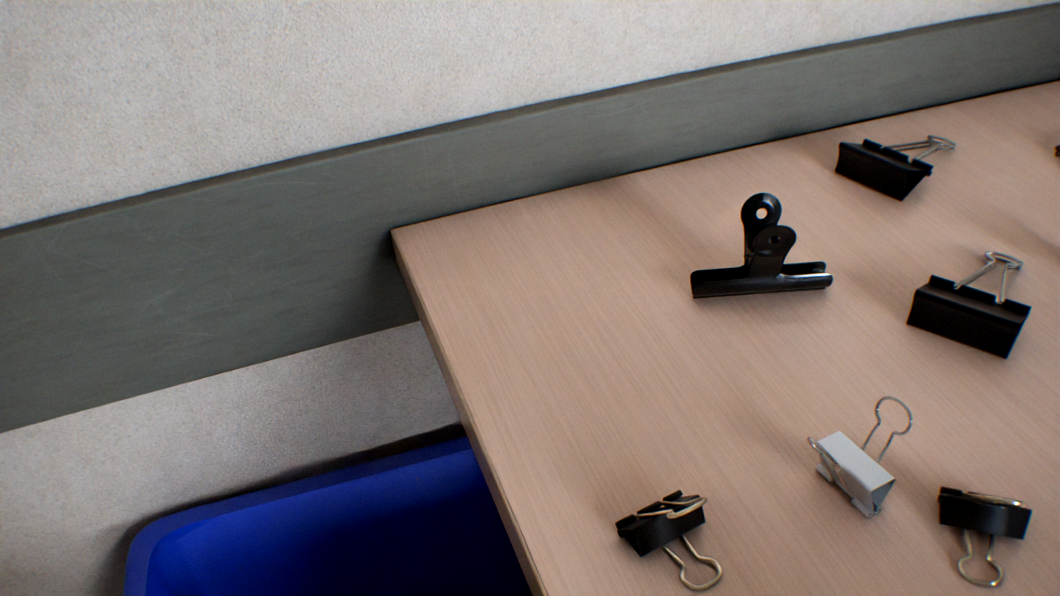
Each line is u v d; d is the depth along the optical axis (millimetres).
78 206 497
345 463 694
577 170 571
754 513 355
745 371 421
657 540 341
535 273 499
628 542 350
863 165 536
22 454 592
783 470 371
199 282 537
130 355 554
